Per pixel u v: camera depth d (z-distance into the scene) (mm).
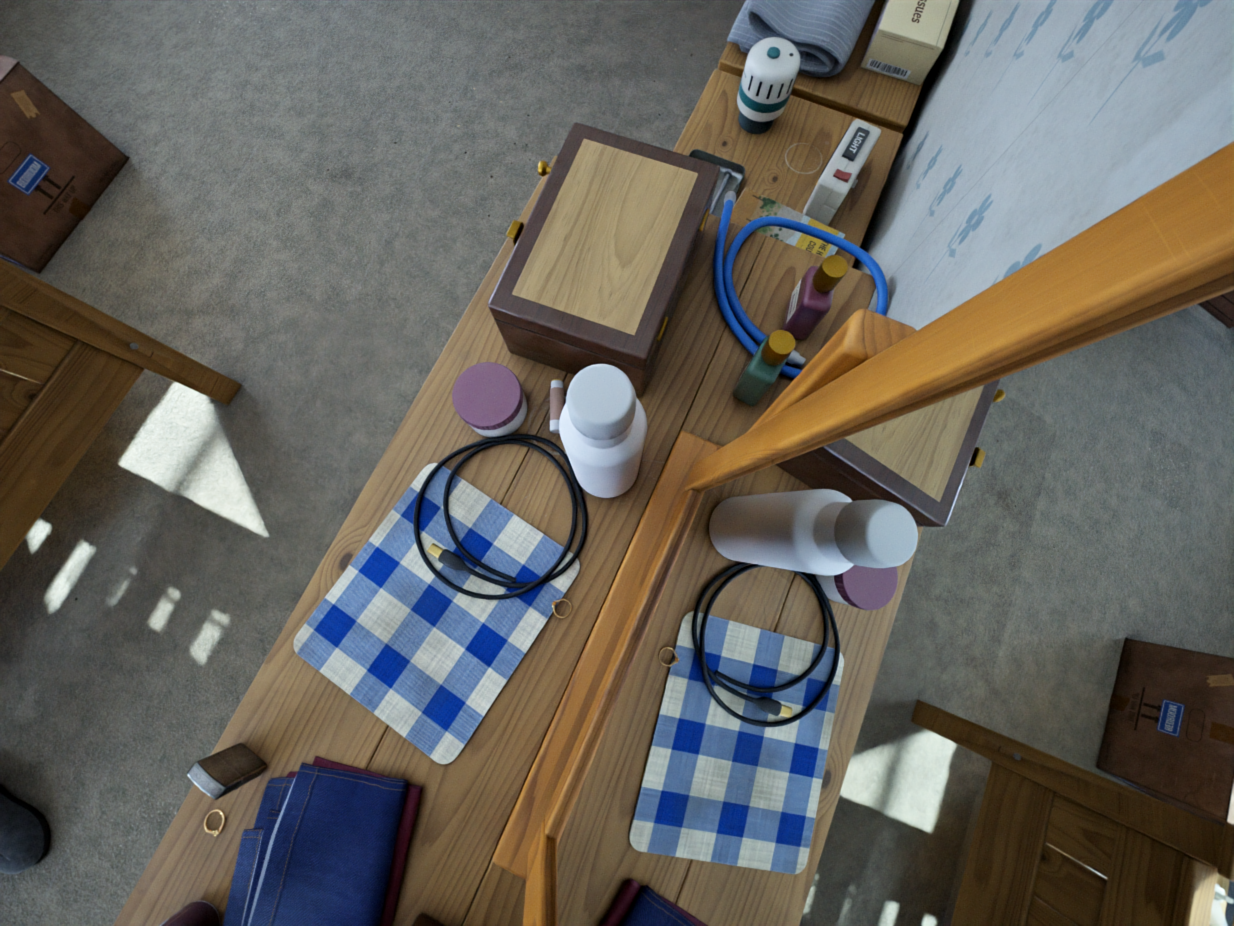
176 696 1200
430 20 1676
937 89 854
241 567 1268
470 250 1475
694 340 590
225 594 1253
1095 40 375
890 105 876
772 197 834
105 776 1161
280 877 451
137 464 1330
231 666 1215
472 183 1528
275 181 1532
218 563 1271
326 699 502
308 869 453
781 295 603
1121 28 345
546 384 578
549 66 1630
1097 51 364
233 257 1472
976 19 793
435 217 1501
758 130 856
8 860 1077
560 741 473
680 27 1666
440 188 1525
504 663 506
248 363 1395
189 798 482
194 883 466
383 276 1456
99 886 1111
